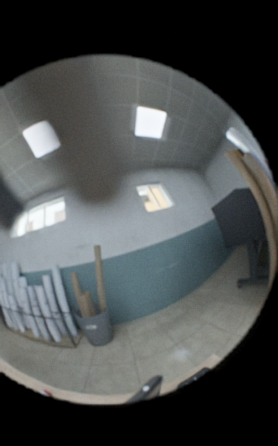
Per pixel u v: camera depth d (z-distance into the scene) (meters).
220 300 0.467
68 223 1.710
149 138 1.282
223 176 1.215
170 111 0.606
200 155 1.486
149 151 1.596
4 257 1.573
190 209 1.634
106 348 0.618
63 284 1.367
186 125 0.782
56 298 1.285
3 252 1.617
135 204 1.740
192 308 0.765
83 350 0.591
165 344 0.420
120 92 0.428
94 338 0.720
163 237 1.502
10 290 1.118
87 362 0.377
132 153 1.634
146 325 0.920
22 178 1.435
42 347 0.509
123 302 1.223
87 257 1.494
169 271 1.308
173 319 0.785
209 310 0.486
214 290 0.748
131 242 1.522
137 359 0.346
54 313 1.025
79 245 1.566
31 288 1.180
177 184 1.874
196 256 1.315
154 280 1.292
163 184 1.880
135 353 0.444
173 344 0.364
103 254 1.494
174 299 1.128
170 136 1.166
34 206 1.970
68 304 1.249
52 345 0.612
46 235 1.668
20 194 1.767
